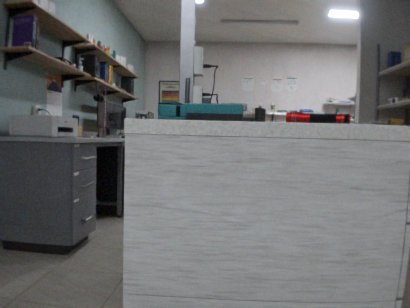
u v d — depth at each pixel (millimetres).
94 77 3510
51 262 2174
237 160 660
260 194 661
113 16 4784
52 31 2986
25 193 2305
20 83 2616
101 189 3535
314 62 6594
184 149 665
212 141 661
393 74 3615
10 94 2489
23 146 2289
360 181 650
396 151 643
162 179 670
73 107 3607
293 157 654
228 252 670
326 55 6575
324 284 663
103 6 4368
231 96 6711
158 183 671
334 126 647
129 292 685
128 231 679
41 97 2951
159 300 683
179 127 662
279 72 6639
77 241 2372
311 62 6597
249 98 6695
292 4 4698
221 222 668
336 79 6587
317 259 662
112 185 3527
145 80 6786
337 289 662
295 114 751
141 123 666
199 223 670
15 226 2322
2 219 2325
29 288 1766
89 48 3595
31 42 2344
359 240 655
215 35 6267
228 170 662
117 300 1705
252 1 4652
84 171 2464
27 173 2297
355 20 5172
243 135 657
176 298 681
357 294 661
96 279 1948
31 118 2302
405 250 653
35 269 2038
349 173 650
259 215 663
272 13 5079
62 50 3300
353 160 648
